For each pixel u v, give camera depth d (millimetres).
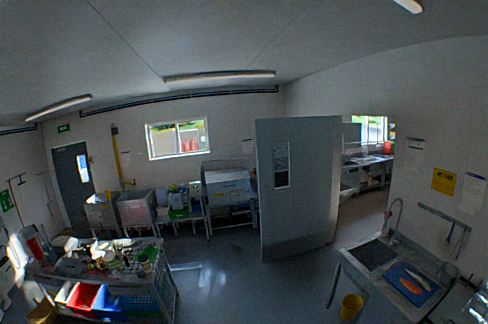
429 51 888
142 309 1456
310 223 2771
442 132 976
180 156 3770
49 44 635
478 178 663
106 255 1629
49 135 3027
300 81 3149
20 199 2109
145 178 3720
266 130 2336
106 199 3101
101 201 3008
